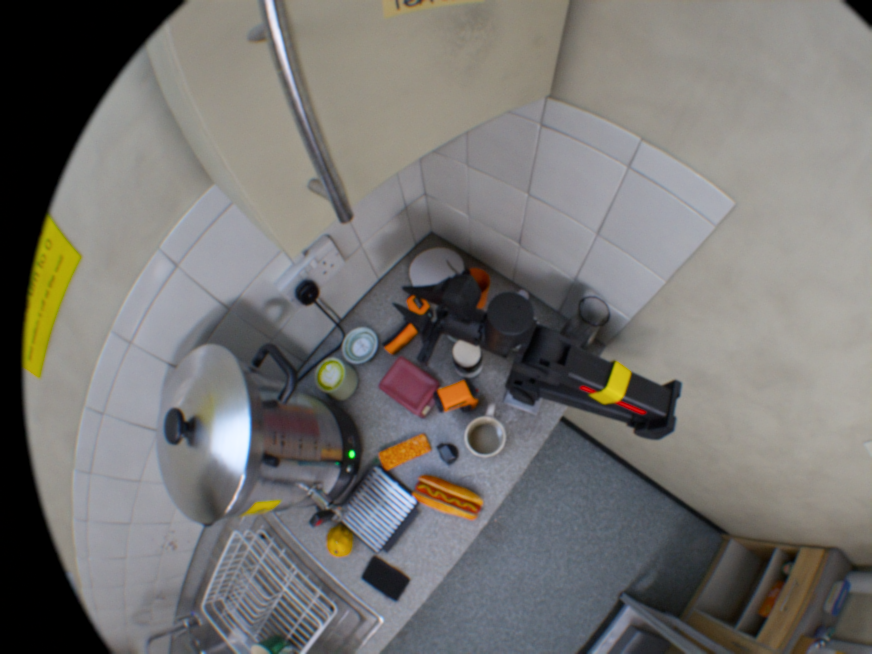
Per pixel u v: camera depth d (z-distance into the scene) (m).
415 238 0.784
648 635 1.052
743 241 0.322
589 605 1.308
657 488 1.523
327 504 0.417
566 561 1.385
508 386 0.583
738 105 0.182
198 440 0.225
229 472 0.232
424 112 0.194
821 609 0.524
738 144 0.223
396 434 0.648
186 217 0.210
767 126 0.178
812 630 0.490
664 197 0.352
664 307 0.536
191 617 0.301
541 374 0.439
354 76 0.118
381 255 0.706
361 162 0.184
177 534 0.365
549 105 0.326
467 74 0.190
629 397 0.442
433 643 1.158
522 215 0.566
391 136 0.188
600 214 0.452
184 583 0.378
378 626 0.492
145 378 0.237
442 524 0.598
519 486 1.491
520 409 0.693
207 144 0.078
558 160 0.407
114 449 0.171
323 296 0.606
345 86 0.120
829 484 0.492
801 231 0.241
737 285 0.383
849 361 0.288
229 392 0.258
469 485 0.631
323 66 0.094
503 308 0.380
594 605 1.309
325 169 0.128
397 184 0.581
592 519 1.468
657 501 1.524
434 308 0.753
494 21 0.148
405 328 0.694
